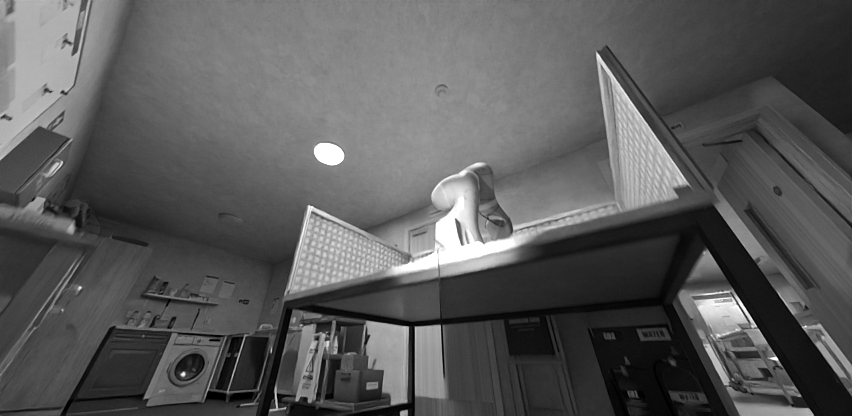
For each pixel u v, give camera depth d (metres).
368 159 2.741
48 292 0.540
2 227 0.516
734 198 2.411
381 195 3.335
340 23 1.638
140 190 3.231
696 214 0.609
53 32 1.032
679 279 0.999
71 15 1.066
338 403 2.362
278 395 3.769
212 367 3.906
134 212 3.707
